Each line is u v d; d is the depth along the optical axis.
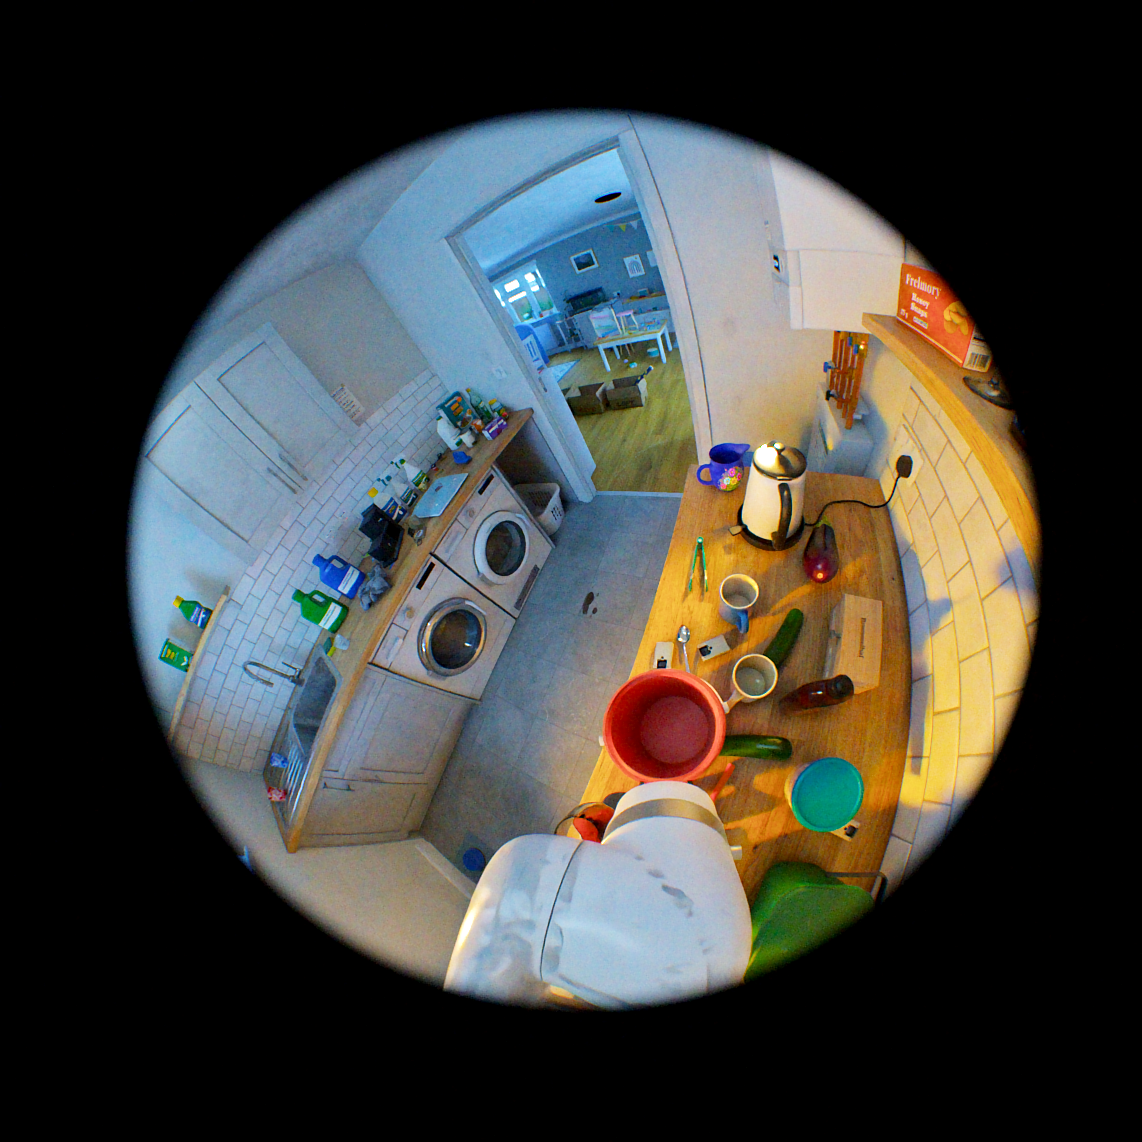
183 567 0.596
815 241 0.297
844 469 0.738
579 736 1.380
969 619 0.223
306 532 1.151
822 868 0.235
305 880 0.452
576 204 1.864
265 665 0.906
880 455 0.582
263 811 0.616
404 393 1.496
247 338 0.514
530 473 2.290
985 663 0.170
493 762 1.431
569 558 2.097
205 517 0.557
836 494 0.639
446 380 1.690
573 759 1.316
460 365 1.549
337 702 0.897
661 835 0.101
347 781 0.891
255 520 0.748
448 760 1.516
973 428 0.119
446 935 0.562
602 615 1.746
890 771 0.285
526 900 0.065
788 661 0.495
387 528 1.347
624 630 1.640
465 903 0.817
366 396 1.297
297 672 1.045
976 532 0.221
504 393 1.670
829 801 0.266
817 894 0.158
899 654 0.387
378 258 0.908
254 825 0.507
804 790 0.294
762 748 0.394
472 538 1.539
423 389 1.603
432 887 0.836
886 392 0.489
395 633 1.179
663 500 2.081
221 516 0.619
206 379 0.434
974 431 0.119
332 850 0.710
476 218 0.747
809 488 0.685
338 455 1.239
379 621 1.064
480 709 1.662
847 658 0.380
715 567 0.677
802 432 1.159
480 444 1.652
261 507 0.764
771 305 0.756
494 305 1.173
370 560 1.410
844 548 0.559
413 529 1.315
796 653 0.496
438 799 1.370
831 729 0.387
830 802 0.264
